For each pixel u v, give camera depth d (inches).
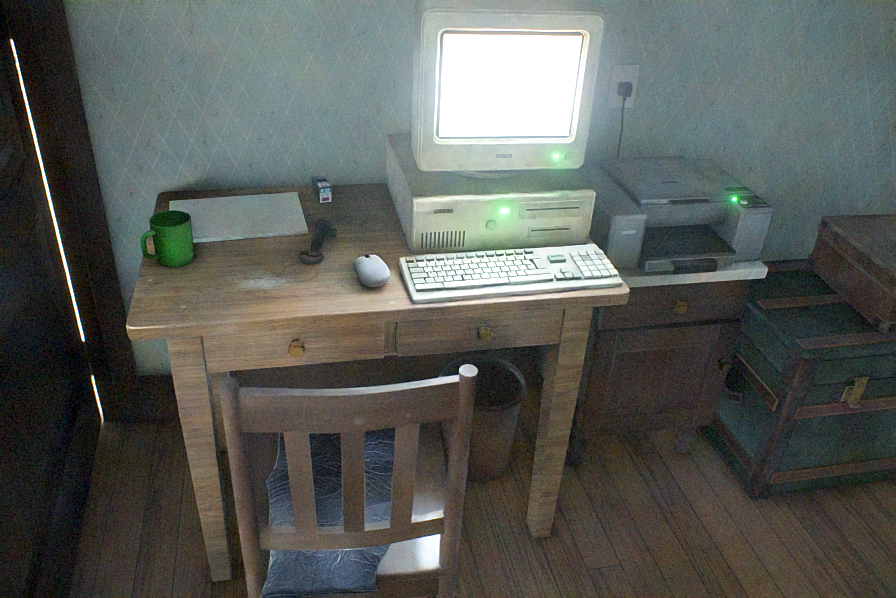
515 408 81.05
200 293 58.99
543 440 72.27
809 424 79.34
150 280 60.24
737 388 85.45
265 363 60.66
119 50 69.31
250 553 49.30
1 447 56.42
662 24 78.43
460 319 62.27
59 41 67.39
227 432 42.91
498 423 80.45
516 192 64.86
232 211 70.45
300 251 65.34
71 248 78.18
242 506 46.55
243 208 71.08
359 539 49.61
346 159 79.14
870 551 79.14
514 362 97.70
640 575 75.28
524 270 62.70
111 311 82.09
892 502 85.19
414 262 63.04
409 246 65.82
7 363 59.37
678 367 80.61
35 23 66.27
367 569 52.43
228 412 41.86
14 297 62.91
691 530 80.44
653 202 71.73
